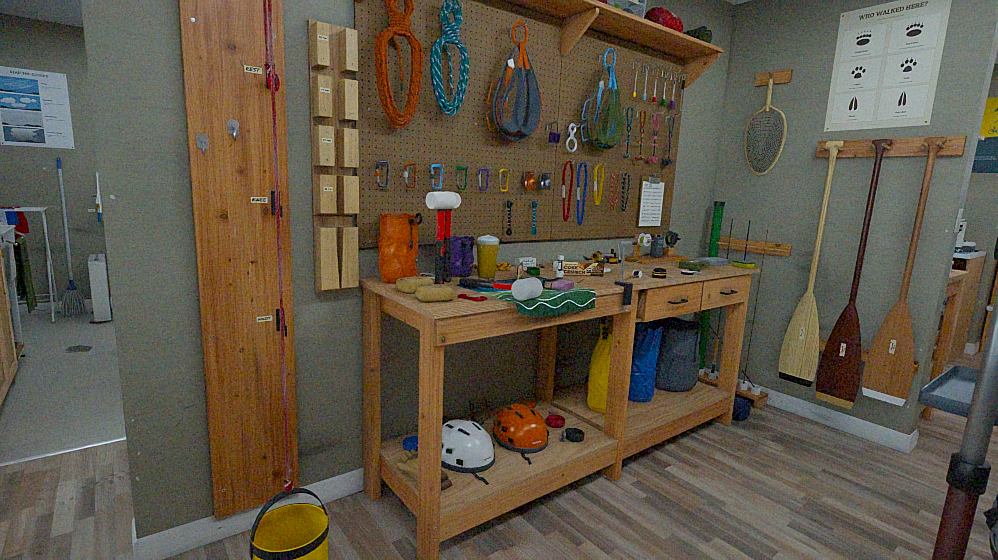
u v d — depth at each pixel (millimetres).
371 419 1953
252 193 1618
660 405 2568
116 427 2509
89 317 4338
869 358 2630
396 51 1839
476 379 2373
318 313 1856
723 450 2543
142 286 1514
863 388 2661
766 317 3115
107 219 1436
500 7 2073
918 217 2426
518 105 2085
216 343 1630
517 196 2300
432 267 2119
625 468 2339
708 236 3376
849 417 2792
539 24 2207
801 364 2894
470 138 2095
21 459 2195
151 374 1568
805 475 2346
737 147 3174
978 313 4332
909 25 2456
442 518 1660
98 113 1384
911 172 2497
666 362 2718
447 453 1910
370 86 1803
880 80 2565
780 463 2442
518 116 2099
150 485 1620
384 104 1776
